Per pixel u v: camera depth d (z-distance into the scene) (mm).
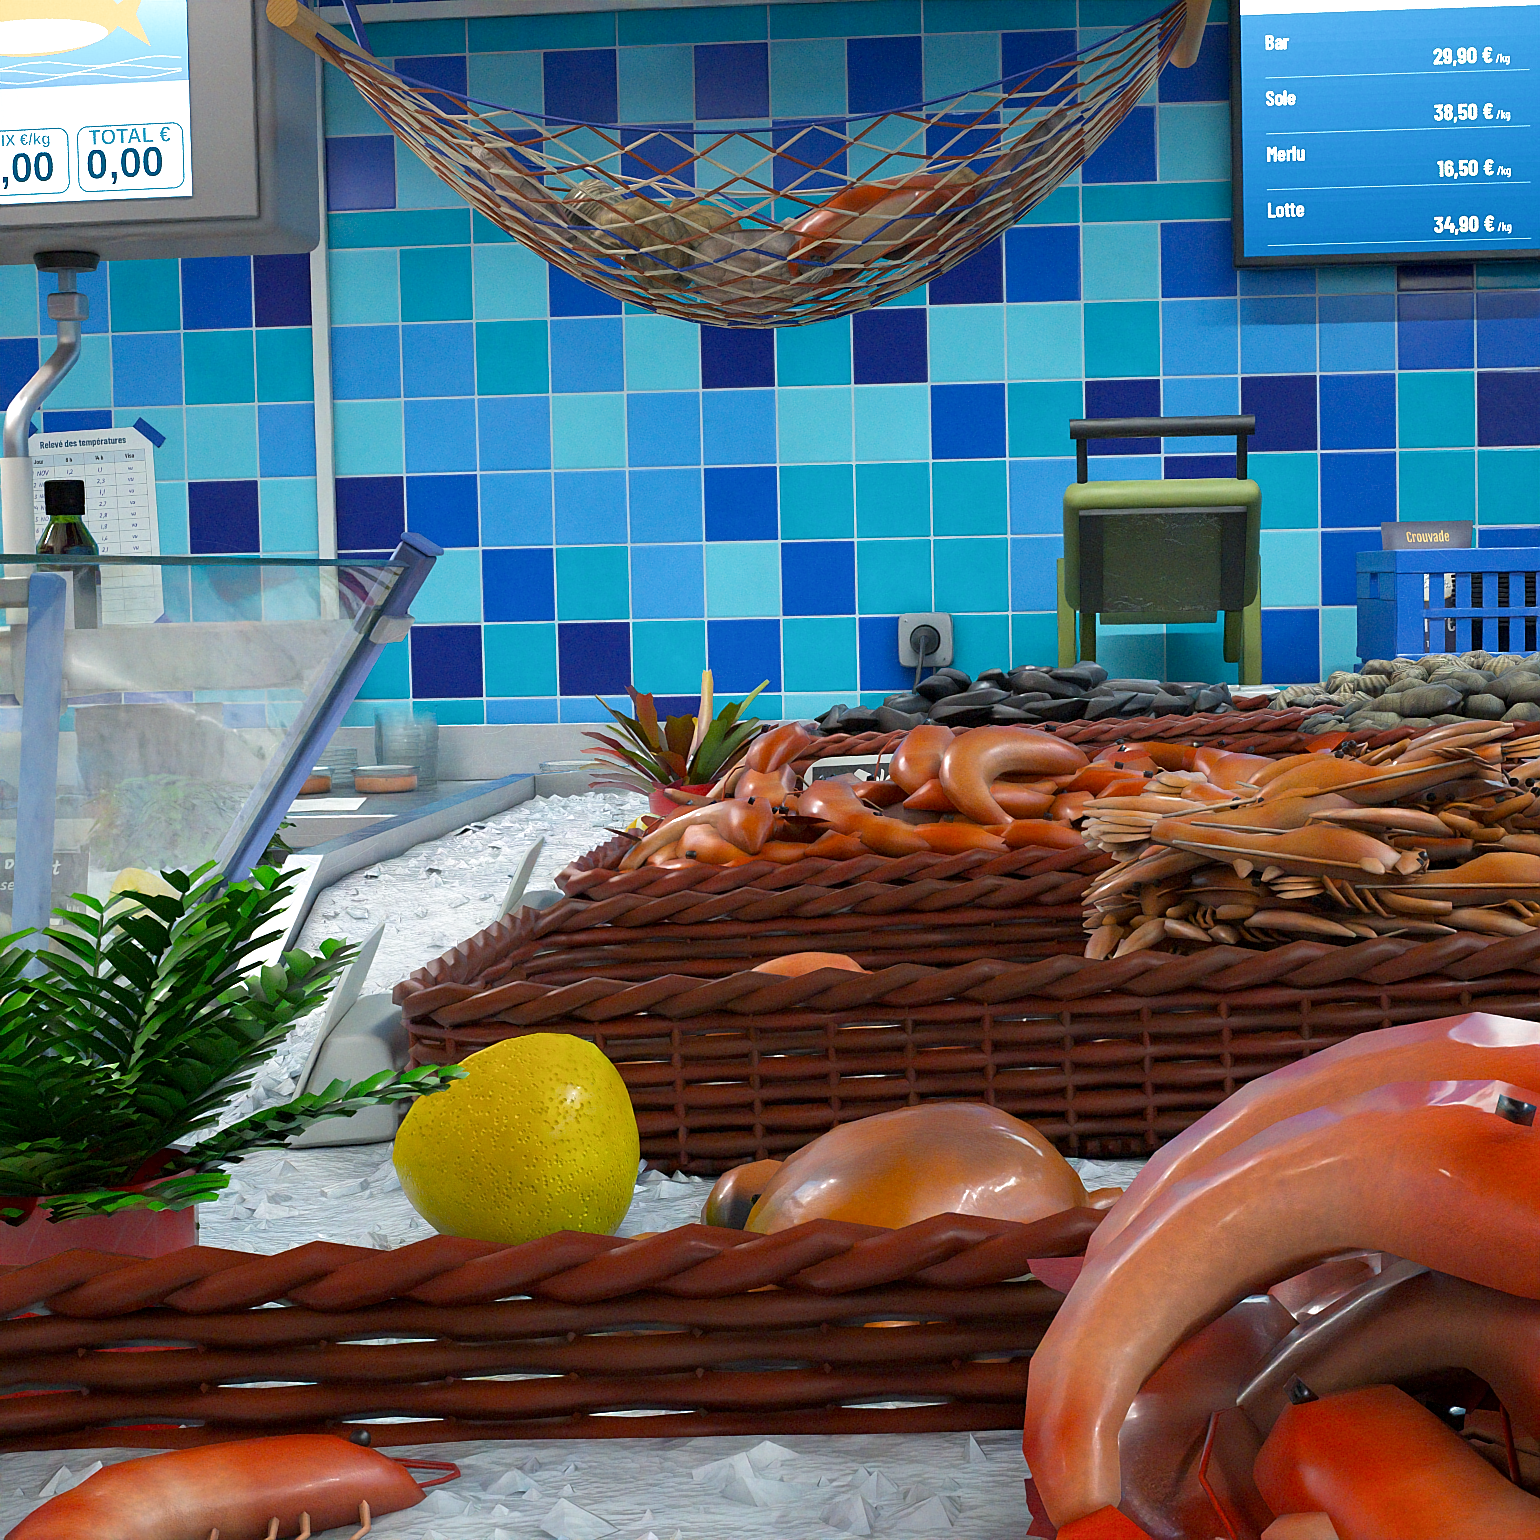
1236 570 3500
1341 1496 303
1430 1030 373
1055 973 781
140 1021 564
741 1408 474
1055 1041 786
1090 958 784
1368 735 1703
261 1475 433
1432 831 825
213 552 3989
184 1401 485
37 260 2074
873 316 3865
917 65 3833
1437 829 826
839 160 3854
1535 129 3674
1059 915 1002
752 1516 429
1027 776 1191
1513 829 835
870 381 3872
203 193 2004
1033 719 2048
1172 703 2040
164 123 2003
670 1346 474
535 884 1632
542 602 3943
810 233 1797
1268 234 3721
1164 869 864
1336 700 2036
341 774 3979
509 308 3917
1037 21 3811
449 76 3902
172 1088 551
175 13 1996
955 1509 421
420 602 3962
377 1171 828
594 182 1905
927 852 1109
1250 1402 342
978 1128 627
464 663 3962
